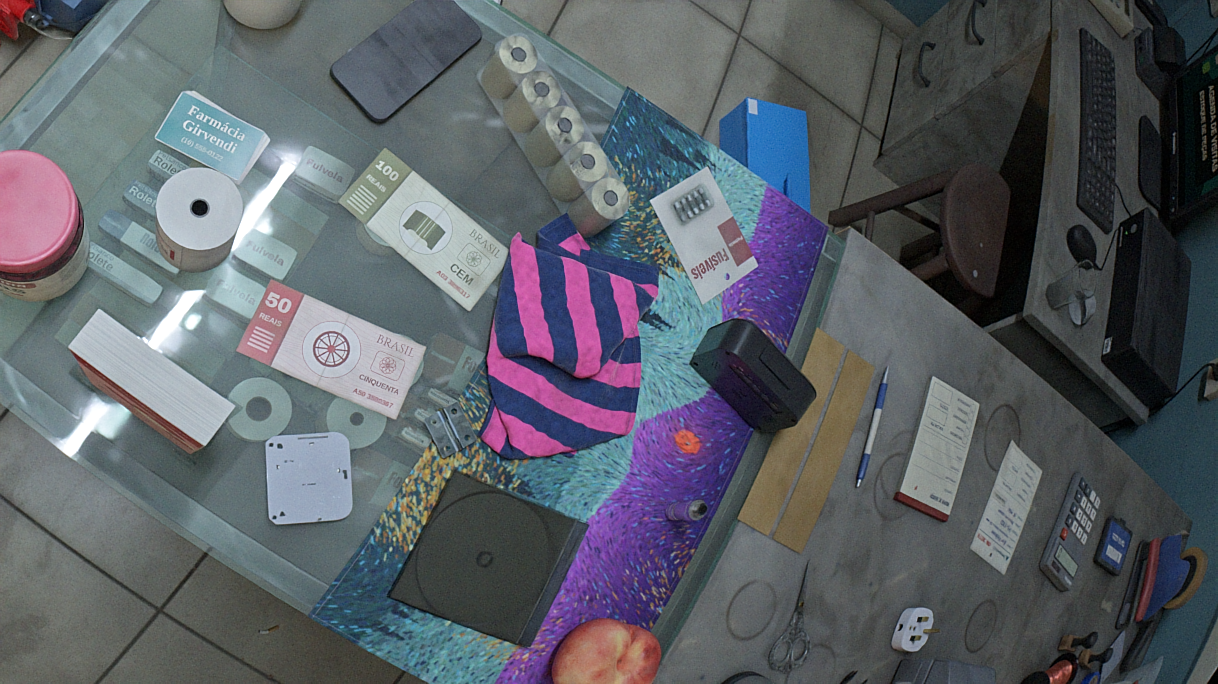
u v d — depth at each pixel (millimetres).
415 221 793
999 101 1433
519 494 667
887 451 662
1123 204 995
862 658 543
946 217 1304
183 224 703
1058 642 473
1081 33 1177
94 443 691
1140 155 1039
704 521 644
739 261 773
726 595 604
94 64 868
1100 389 868
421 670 587
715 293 757
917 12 1950
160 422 562
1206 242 844
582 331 707
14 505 1450
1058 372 940
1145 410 783
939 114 1592
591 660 527
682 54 1982
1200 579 318
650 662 517
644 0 2052
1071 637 458
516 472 677
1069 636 460
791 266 770
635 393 706
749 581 609
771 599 596
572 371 701
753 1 2071
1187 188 869
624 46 1986
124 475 678
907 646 524
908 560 594
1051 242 971
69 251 673
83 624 1342
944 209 1318
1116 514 550
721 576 615
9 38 1924
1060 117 1091
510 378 711
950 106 1555
